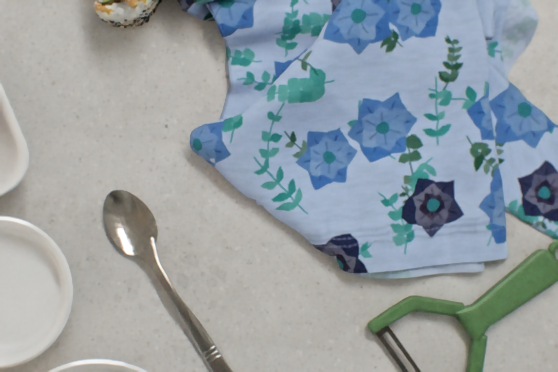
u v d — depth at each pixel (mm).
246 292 558
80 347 556
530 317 558
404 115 553
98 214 560
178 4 565
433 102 554
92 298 558
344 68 537
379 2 534
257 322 557
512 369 557
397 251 545
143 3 532
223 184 561
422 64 546
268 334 557
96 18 565
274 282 559
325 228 545
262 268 559
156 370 556
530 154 560
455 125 554
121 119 562
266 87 559
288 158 550
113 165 561
